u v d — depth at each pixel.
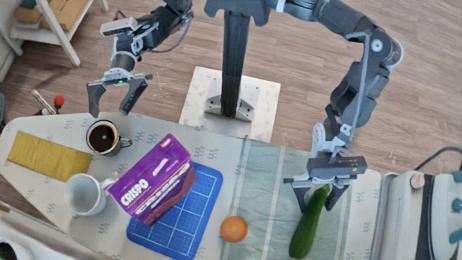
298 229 0.744
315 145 0.685
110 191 0.587
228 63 1.001
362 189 0.818
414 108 1.923
